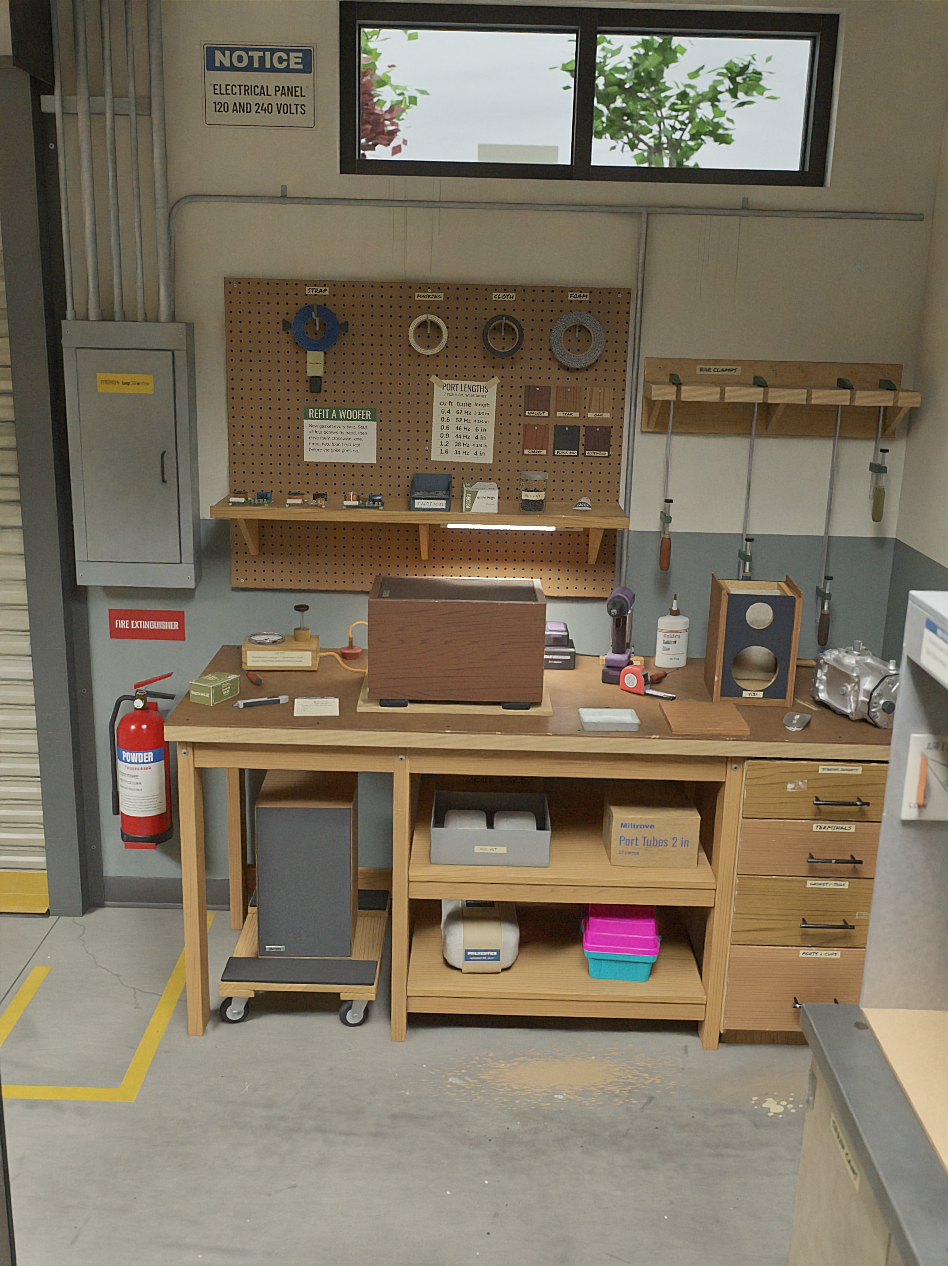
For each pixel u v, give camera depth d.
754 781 2.931
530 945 3.351
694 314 3.338
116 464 3.350
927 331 3.284
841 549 3.504
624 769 2.964
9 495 3.429
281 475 3.433
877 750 2.904
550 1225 2.547
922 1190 1.402
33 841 3.704
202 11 3.151
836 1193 1.649
